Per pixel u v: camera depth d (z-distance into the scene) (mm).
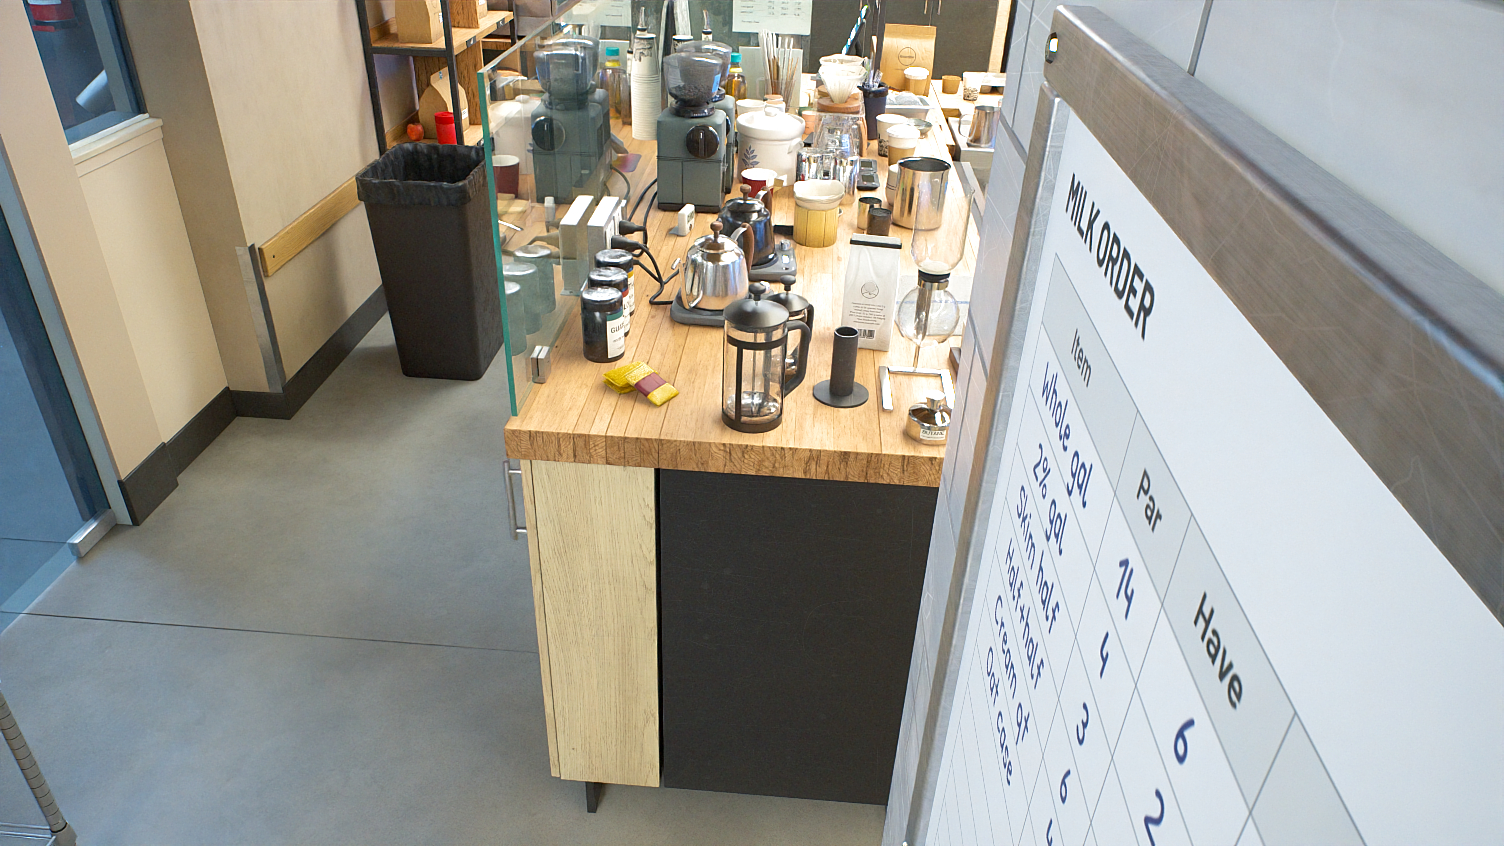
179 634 2545
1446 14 107
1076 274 219
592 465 1666
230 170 3005
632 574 1781
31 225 2444
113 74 2875
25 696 2356
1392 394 93
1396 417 93
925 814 365
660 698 2003
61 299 2555
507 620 2626
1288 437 122
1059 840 205
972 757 297
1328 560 111
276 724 2308
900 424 1685
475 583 2747
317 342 3623
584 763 2050
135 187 2862
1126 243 187
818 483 1651
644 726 1980
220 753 2233
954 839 317
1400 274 97
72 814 2088
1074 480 211
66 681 2399
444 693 2404
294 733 2287
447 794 2159
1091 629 193
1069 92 217
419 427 3425
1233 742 131
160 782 2162
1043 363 243
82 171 2637
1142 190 167
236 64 3000
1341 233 106
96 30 2814
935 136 3235
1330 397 104
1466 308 90
